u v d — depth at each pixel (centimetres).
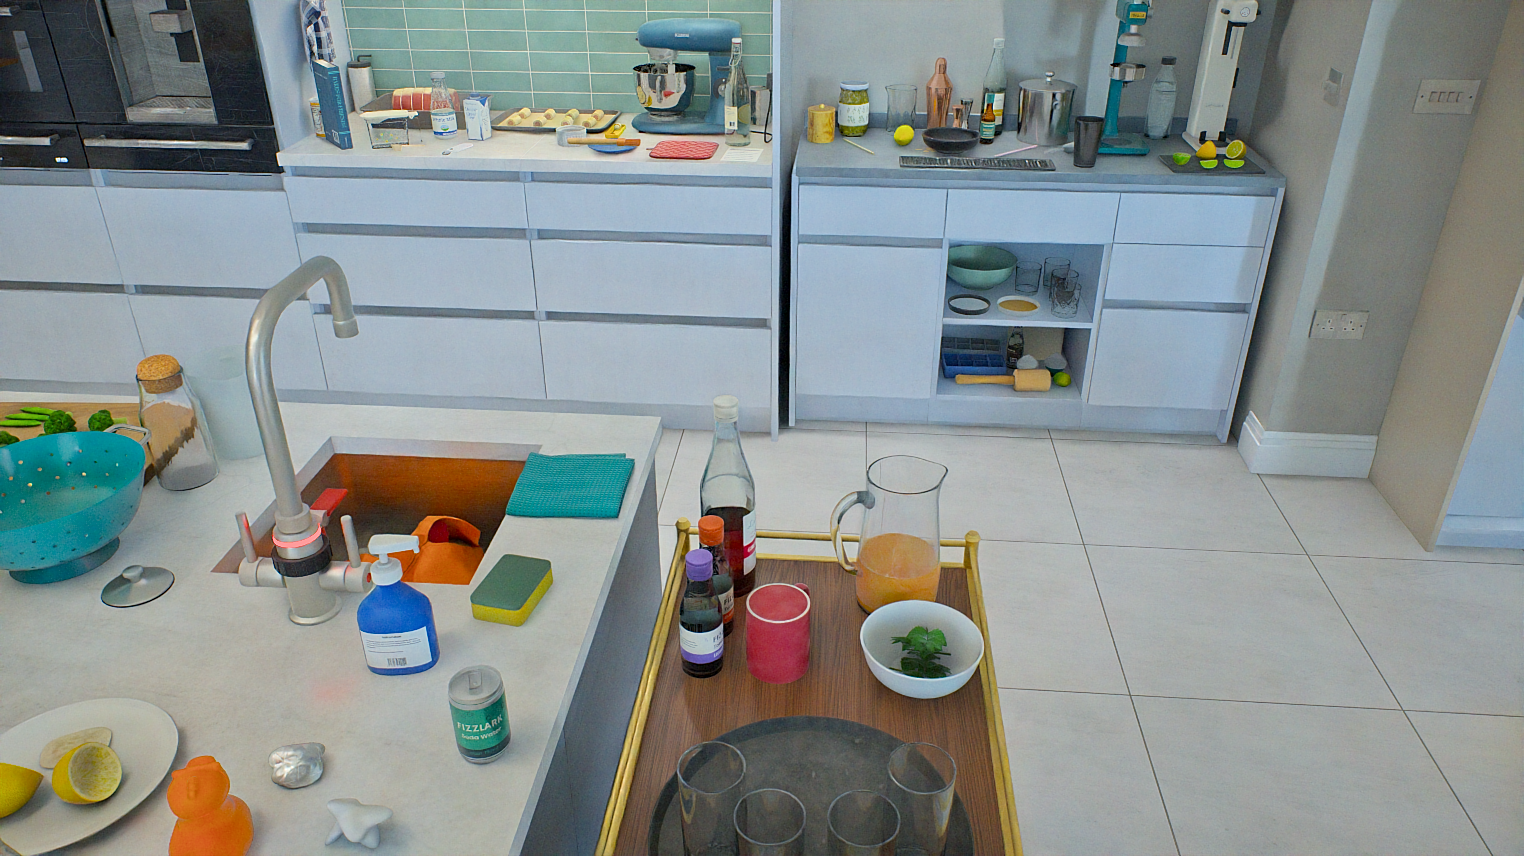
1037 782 226.0
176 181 331.8
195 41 322.5
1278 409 326.8
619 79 359.9
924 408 361.0
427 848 99.1
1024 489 327.3
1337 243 301.8
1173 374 342.3
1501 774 228.1
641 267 328.0
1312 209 303.0
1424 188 292.9
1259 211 316.0
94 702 113.3
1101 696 248.6
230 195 327.6
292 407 175.4
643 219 320.8
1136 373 343.1
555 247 327.1
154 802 103.8
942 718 131.3
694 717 131.4
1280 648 263.4
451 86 365.4
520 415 173.1
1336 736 237.7
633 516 152.5
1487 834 214.4
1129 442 352.7
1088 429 359.6
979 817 118.1
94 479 145.5
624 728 157.4
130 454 143.2
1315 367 319.5
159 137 320.7
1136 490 326.9
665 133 340.8
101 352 357.2
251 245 334.8
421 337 345.1
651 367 343.7
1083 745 235.3
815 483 330.2
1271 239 319.6
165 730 110.0
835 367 350.5
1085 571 290.9
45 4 305.0
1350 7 284.4
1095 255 338.1
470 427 169.5
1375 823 216.8
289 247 334.1
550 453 162.4
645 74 331.4
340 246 332.6
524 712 114.5
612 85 361.0
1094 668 257.0
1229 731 239.0
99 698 116.3
